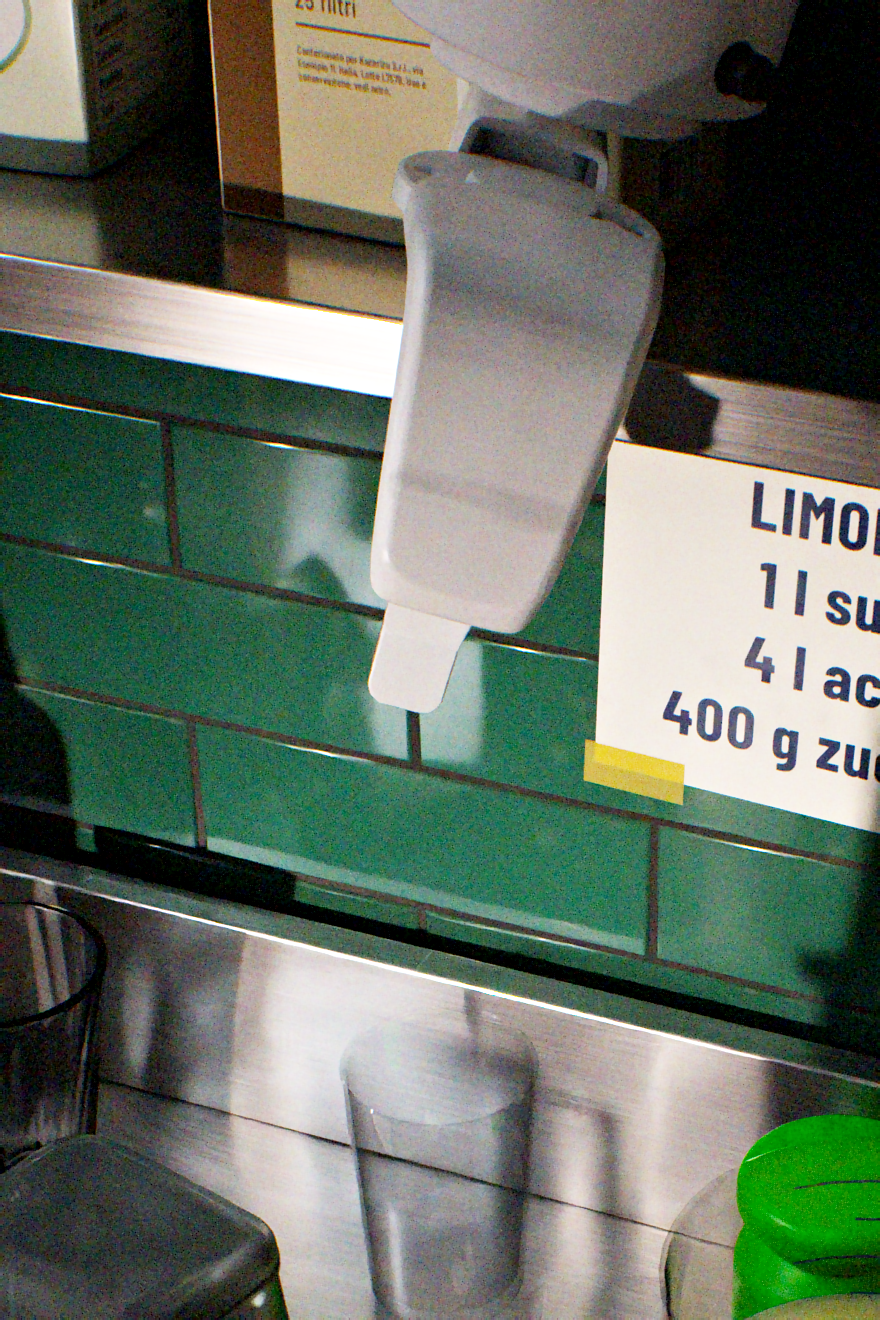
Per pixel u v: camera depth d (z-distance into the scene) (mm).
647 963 1169
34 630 1188
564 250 611
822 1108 1138
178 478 1118
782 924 1131
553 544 608
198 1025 1241
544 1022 1167
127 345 834
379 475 1082
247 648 1152
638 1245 1200
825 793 1084
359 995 1196
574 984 1172
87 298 830
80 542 1153
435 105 803
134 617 1164
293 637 1141
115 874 1231
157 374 1093
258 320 812
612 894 1153
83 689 1196
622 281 605
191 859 1228
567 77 612
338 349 808
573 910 1165
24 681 1208
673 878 1138
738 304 805
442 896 1187
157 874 1240
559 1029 1166
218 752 1189
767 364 774
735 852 1120
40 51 855
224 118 836
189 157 891
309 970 1199
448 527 605
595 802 1131
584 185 694
